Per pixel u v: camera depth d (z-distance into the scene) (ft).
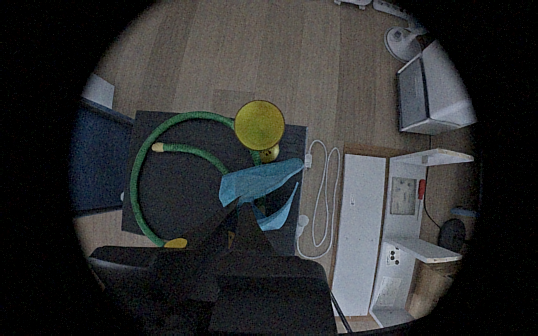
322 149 2.681
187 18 2.761
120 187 1.679
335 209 2.644
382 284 2.533
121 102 2.683
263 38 2.752
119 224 2.597
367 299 2.523
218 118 1.082
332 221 2.615
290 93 2.714
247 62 2.730
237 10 2.774
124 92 2.691
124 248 0.165
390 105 2.725
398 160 2.506
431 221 2.650
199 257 0.234
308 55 2.746
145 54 2.724
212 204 1.103
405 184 2.596
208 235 0.259
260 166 1.035
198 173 1.110
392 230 2.574
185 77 2.710
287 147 1.123
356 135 2.696
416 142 2.704
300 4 2.791
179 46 2.734
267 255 0.165
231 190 1.005
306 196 2.648
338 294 2.524
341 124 2.701
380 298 2.522
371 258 2.552
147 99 2.689
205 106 2.692
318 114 2.704
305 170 2.665
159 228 1.092
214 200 1.100
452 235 2.542
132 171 1.059
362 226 2.572
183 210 1.099
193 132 1.121
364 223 2.574
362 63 2.751
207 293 0.253
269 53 2.740
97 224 2.590
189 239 0.249
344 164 2.644
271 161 1.109
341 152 2.682
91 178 1.311
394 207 2.562
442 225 2.649
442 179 2.683
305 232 2.625
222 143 1.116
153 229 1.087
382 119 2.713
